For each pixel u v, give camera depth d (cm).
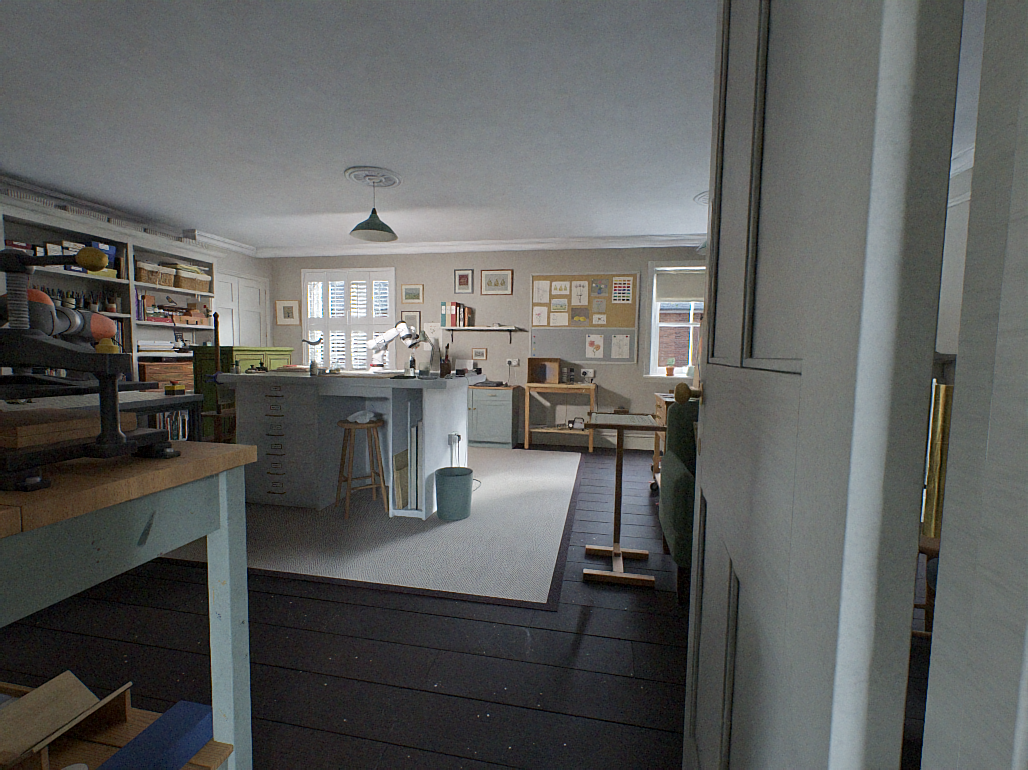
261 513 310.4
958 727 25.2
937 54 26.1
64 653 166.5
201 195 388.1
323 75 216.1
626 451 532.8
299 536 273.0
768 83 58.3
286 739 131.2
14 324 84.3
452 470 324.3
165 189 374.8
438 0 168.9
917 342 27.3
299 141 284.8
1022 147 21.0
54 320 223.2
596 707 144.9
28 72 217.5
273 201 400.7
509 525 295.9
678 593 204.9
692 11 172.3
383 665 162.8
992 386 23.7
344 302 604.6
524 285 561.8
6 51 202.2
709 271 98.8
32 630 179.6
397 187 361.7
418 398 344.5
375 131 270.3
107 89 230.8
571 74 212.2
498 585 219.1
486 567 237.4
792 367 41.9
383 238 360.5
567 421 563.2
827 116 34.5
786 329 46.9
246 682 109.0
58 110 252.1
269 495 323.8
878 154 27.2
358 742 130.6
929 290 26.9
